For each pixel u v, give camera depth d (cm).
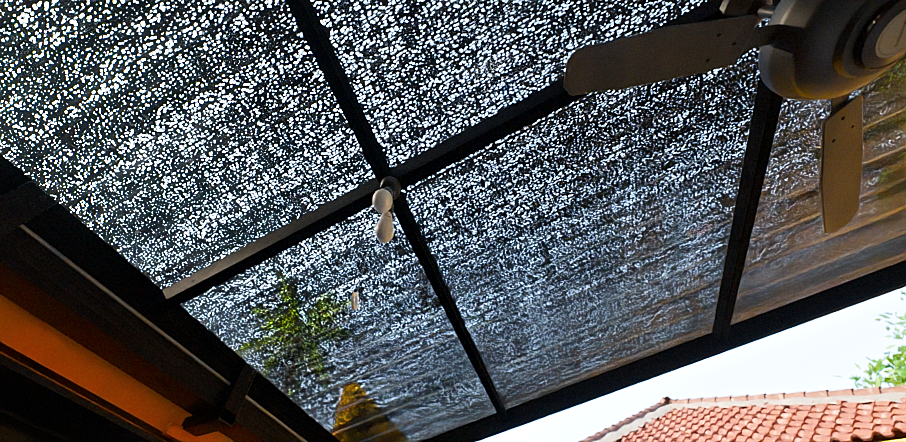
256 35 90.0
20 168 101.4
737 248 142.4
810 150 130.7
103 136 99.3
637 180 128.8
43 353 105.5
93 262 108.1
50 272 98.8
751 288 172.2
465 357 177.0
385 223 91.8
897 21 55.7
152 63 90.8
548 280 152.5
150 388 127.3
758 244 155.6
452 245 135.9
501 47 98.2
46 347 106.5
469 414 208.5
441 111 106.5
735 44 66.8
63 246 102.1
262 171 110.5
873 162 137.2
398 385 183.8
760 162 118.5
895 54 58.6
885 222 157.5
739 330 178.4
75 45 86.8
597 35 99.4
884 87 119.3
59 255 101.1
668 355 184.9
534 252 142.4
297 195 116.3
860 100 73.7
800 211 147.2
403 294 147.2
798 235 155.3
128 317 114.5
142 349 116.1
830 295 171.6
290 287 137.7
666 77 71.6
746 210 130.7
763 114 110.5
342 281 139.3
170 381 124.2
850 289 169.7
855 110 74.8
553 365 190.5
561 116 112.0
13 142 97.3
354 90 100.0
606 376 191.3
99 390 116.1
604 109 112.1
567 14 95.5
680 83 109.9
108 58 89.1
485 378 171.2
